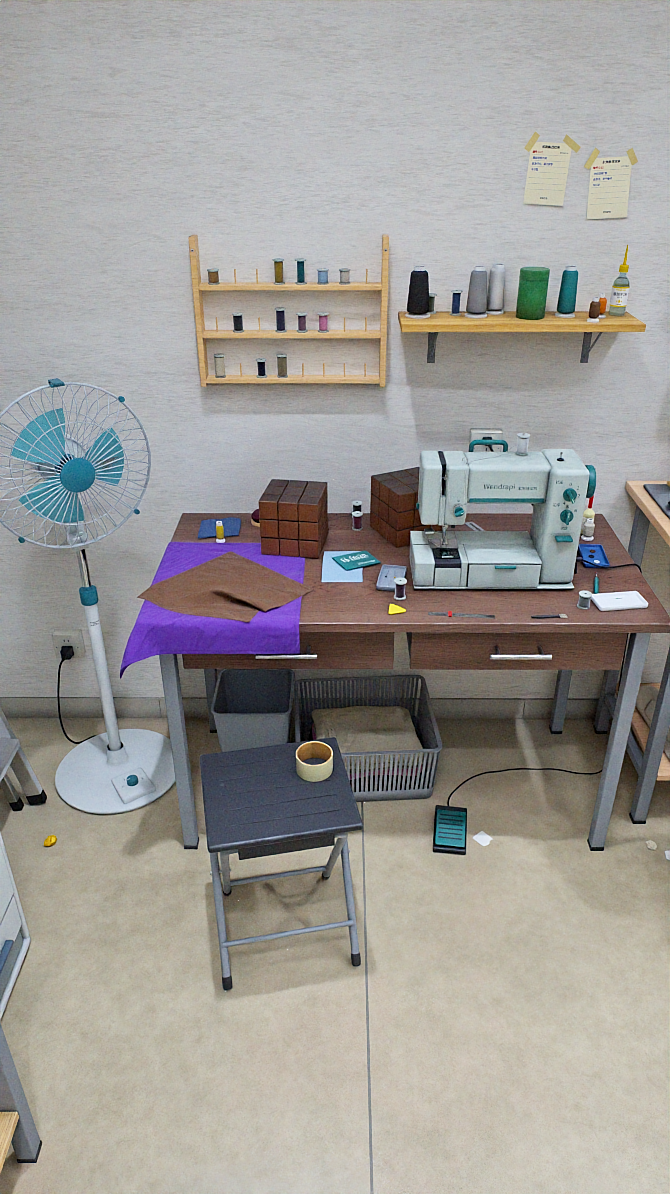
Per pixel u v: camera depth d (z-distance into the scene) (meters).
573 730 2.689
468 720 2.735
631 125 1.892
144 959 1.956
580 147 1.914
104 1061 1.743
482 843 2.267
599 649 1.917
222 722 2.351
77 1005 1.854
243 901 2.101
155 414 2.239
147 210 1.988
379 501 2.196
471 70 1.841
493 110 1.879
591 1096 1.679
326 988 1.889
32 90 1.866
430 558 1.941
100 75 1.851
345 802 1.756
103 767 2.474
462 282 2.065
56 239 2.022
